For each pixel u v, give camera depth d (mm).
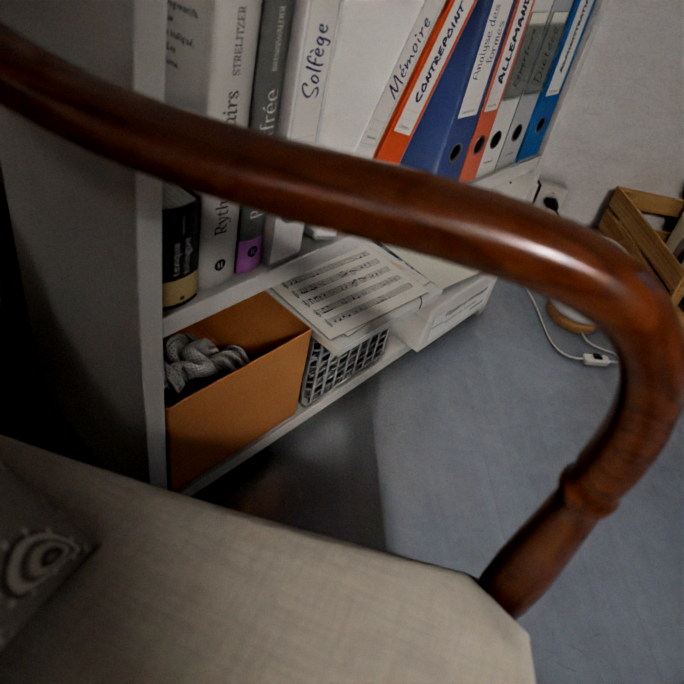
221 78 478
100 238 537
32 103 251
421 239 251
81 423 824
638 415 280
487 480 992
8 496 285
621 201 1427
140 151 254
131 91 270
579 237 248
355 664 337
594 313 253
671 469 1087
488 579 412
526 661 363
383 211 248
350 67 650
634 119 1388
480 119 832
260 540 392
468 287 1094
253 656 330
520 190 1133
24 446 414
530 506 967
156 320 563
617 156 1453
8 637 278
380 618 364
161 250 517
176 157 253
